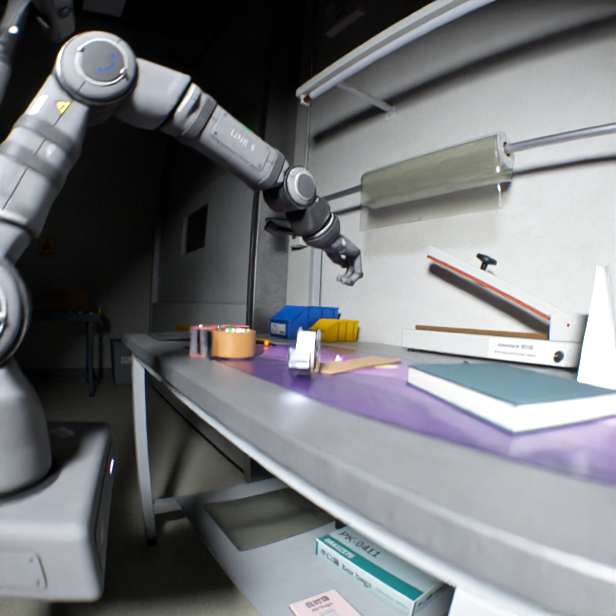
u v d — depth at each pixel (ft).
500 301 3.184
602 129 1.957
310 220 1.751
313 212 1.739
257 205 5.774
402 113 4.126
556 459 0.771
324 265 5.329
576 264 2.588
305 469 0.936
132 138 13.376
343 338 4.303
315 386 1.685
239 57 8.588
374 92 4.510
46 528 0.672
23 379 0.944
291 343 3.788
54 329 12.052
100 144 12.589
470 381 1.349
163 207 12.208
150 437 7.516
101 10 5.917
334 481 0.840
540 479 0.679
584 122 2.411
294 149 6.067
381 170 3.630
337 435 1.021
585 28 2.210
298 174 1.623
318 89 3.708
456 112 3.500
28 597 0.617
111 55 0.911
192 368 1.976
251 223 5.915
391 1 4.162
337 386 1.705
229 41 9.440
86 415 8.318
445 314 3.687
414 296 4.022
